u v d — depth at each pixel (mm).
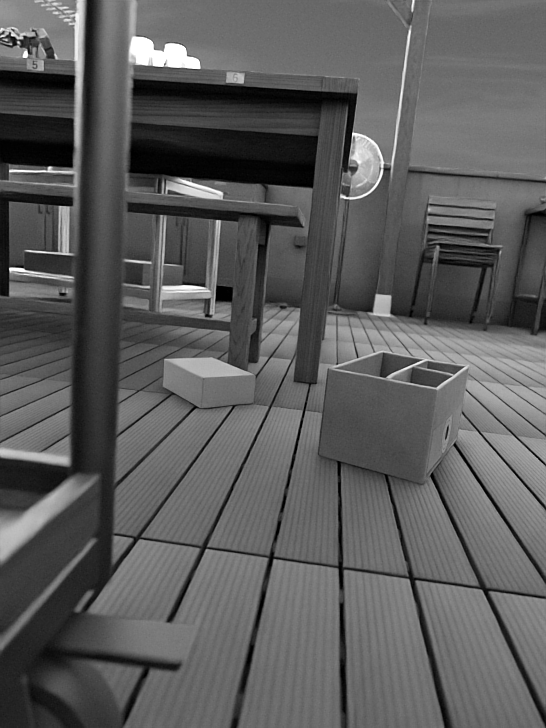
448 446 963
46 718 272
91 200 255
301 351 1406
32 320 2058
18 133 2094
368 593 521
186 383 1136
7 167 2361
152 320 1517
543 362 2255
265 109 1328
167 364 1210
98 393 274
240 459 836
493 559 607
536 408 1399
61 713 269
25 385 1141
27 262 2678
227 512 658
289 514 668
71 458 284
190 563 542
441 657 442
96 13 240
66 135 2042
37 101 1386
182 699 376
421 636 466
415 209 3938
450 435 962
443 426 876
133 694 383
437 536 649
